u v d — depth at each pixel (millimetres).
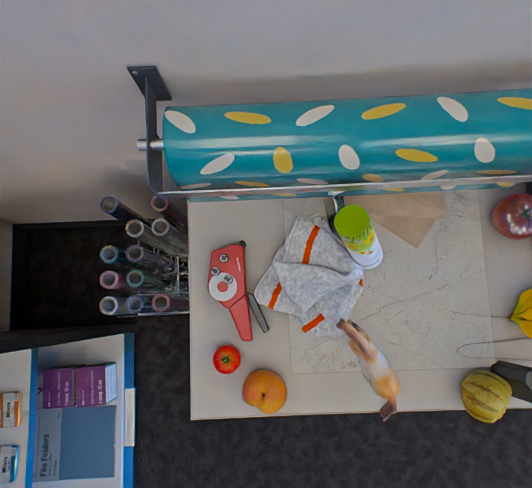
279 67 736
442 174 777
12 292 1828
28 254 1941
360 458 1825
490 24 652
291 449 1832
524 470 1816
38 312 1910
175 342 1889
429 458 1823
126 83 768
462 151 704
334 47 687
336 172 740
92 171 1225
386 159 711
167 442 1840
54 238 1949
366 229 814
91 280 1925
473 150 703
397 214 1025
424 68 762
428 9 611
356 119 689
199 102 846
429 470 1818
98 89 786
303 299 953
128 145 1047
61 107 848
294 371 992
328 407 983
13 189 1368
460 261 1019
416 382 988
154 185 747
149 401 1861
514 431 1834
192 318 1010
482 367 991
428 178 796
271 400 916
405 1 593
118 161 1153
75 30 624
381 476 1816
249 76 760
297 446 1833
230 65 724
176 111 707
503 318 1004
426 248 1023
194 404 987
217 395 989
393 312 1006
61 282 1925
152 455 1834
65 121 909
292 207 1038
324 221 1002
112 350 1731
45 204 1562
